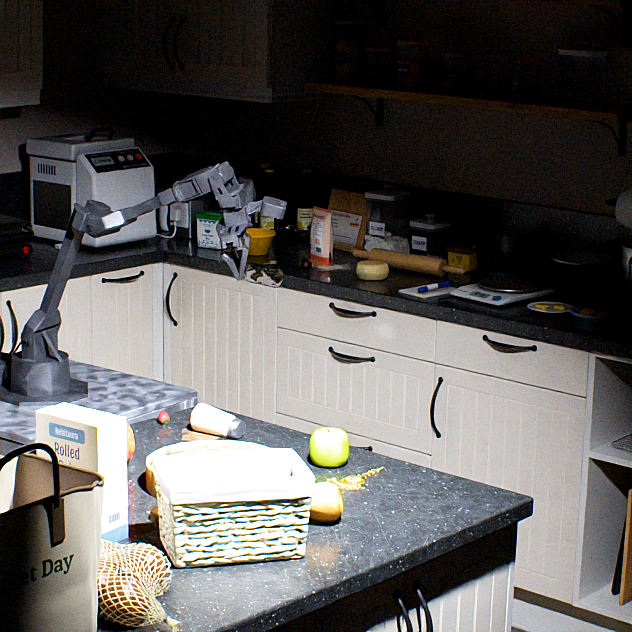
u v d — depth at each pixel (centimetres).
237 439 315.6
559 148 473.8
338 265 486.9
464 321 430.3
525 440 425.1
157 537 262.5
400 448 455.7
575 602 422.2
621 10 451.3
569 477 417.2
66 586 214.2
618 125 458.6
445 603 272.8
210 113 571.1
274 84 501.6
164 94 580.1
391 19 508.9
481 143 493.0
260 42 498.0
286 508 251.0
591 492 416.5
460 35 491.6
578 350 409.1
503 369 426.4
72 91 547.6
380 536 264.8
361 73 509.1
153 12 528.7
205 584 243.4
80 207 322.3
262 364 487.9
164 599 237.4
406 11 504.2
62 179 507.4
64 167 505.8
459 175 500.8
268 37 496.3
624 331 409.3
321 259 485.4
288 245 517.6
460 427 439.8
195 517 246.9
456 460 442.3
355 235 510.9
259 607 235.3
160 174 583.3
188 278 504.1
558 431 417.3
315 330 470.7
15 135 532.4
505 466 431.1
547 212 478.7
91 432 252.7
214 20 510.0
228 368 498.3
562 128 471.9
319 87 502.4
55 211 512.3
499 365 427.1
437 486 289.8
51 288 331.3
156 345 514.9
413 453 452.6
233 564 251.7
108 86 553.5
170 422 325.9
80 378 352.2
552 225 478.3
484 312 428.0
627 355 396.8
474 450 437.8
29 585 208.3
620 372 417.3
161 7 525.7
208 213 511.5
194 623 229.1
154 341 513.9
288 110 545.4
